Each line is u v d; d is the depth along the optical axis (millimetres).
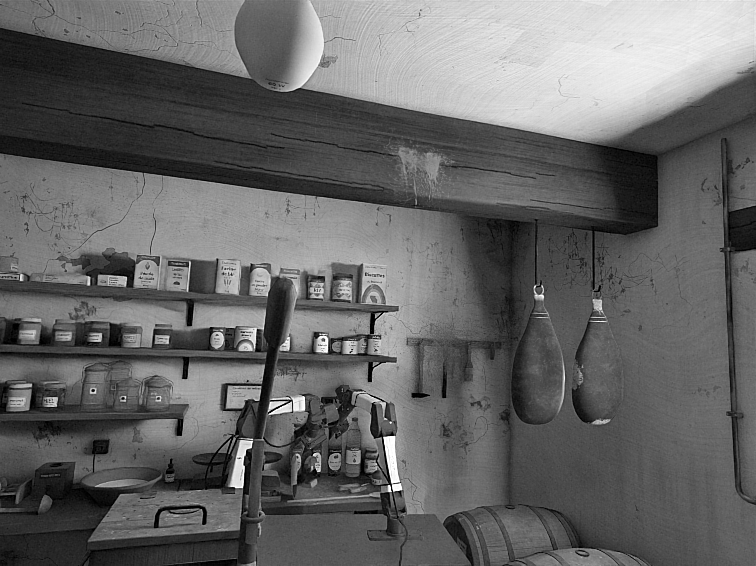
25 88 1335
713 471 1649
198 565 833
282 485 2251
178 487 2178
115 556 801
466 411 2753
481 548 1984
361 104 1617
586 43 1268
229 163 1472
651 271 1945
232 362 2417
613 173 1904
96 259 2288
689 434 1739
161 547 821
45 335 2199
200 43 1349
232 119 1488
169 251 2384
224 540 850
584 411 1830
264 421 649
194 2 1187
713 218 1713
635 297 2011
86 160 1472
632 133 1778
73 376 2215
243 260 2480
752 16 1158
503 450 2795
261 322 2477
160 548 821
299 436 1830
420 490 2631
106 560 797
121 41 1363
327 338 2330
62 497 1960
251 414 1691
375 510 2168
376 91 1556
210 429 2356
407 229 2758
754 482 1524
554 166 1817
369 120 1620
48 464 2020
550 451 2456
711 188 1731
